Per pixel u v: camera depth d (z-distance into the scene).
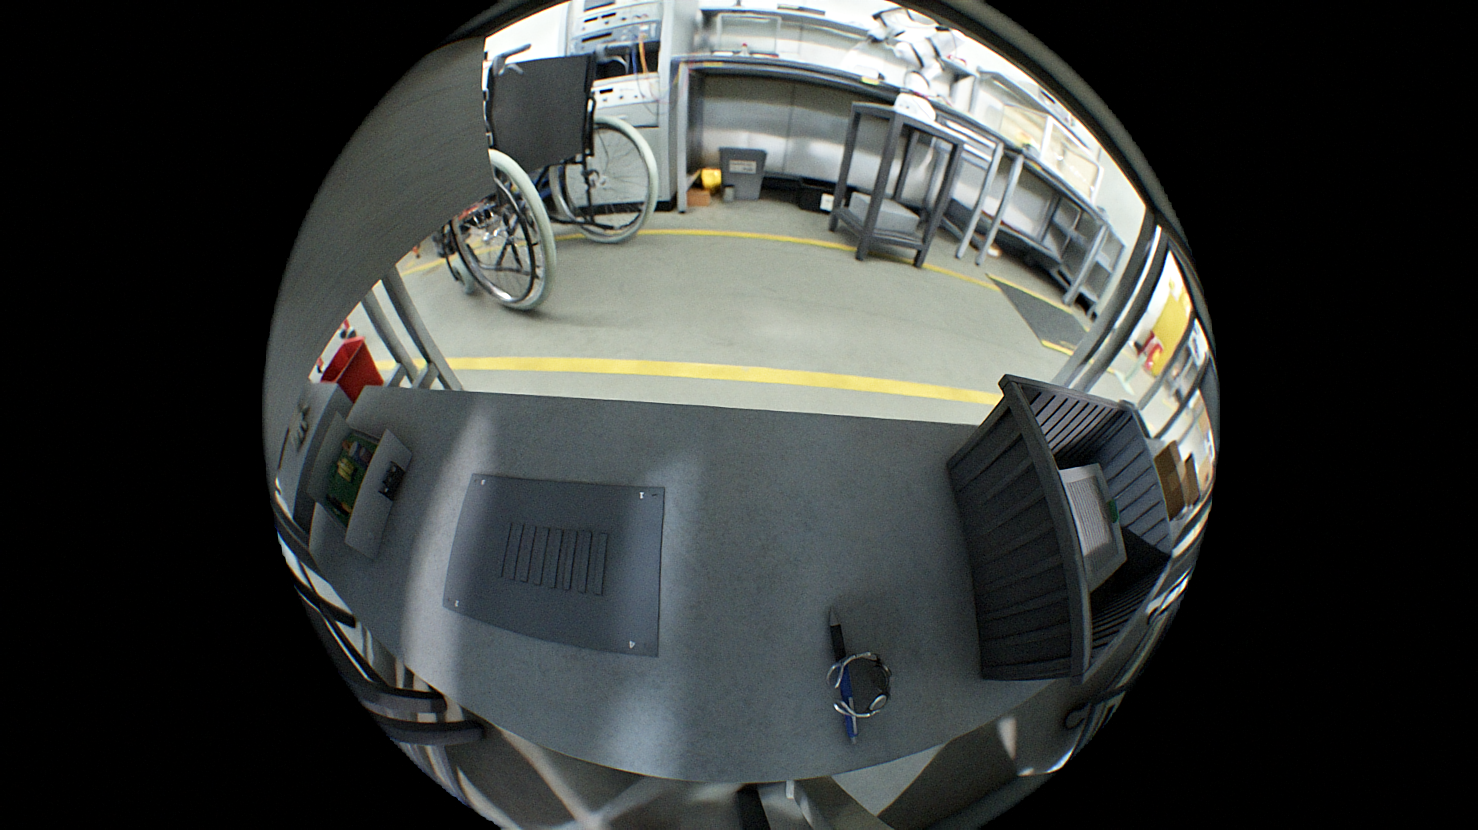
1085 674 0.075
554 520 0.286
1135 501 0.225
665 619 0.245
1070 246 1.761
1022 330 1.205
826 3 0.757
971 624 0.239
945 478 0.348
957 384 0.895
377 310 0.453
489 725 0.273
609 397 0.766
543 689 0.184
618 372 0.816
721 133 1.685
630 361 0.843
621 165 1.315
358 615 0.136
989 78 0.893
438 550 0.239
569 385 0.780
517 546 0.262
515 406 0.367
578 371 0.811
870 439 0.377
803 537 0.301
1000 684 0.188
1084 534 0.230
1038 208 1.653
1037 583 0.178
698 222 1.482
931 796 0.216
